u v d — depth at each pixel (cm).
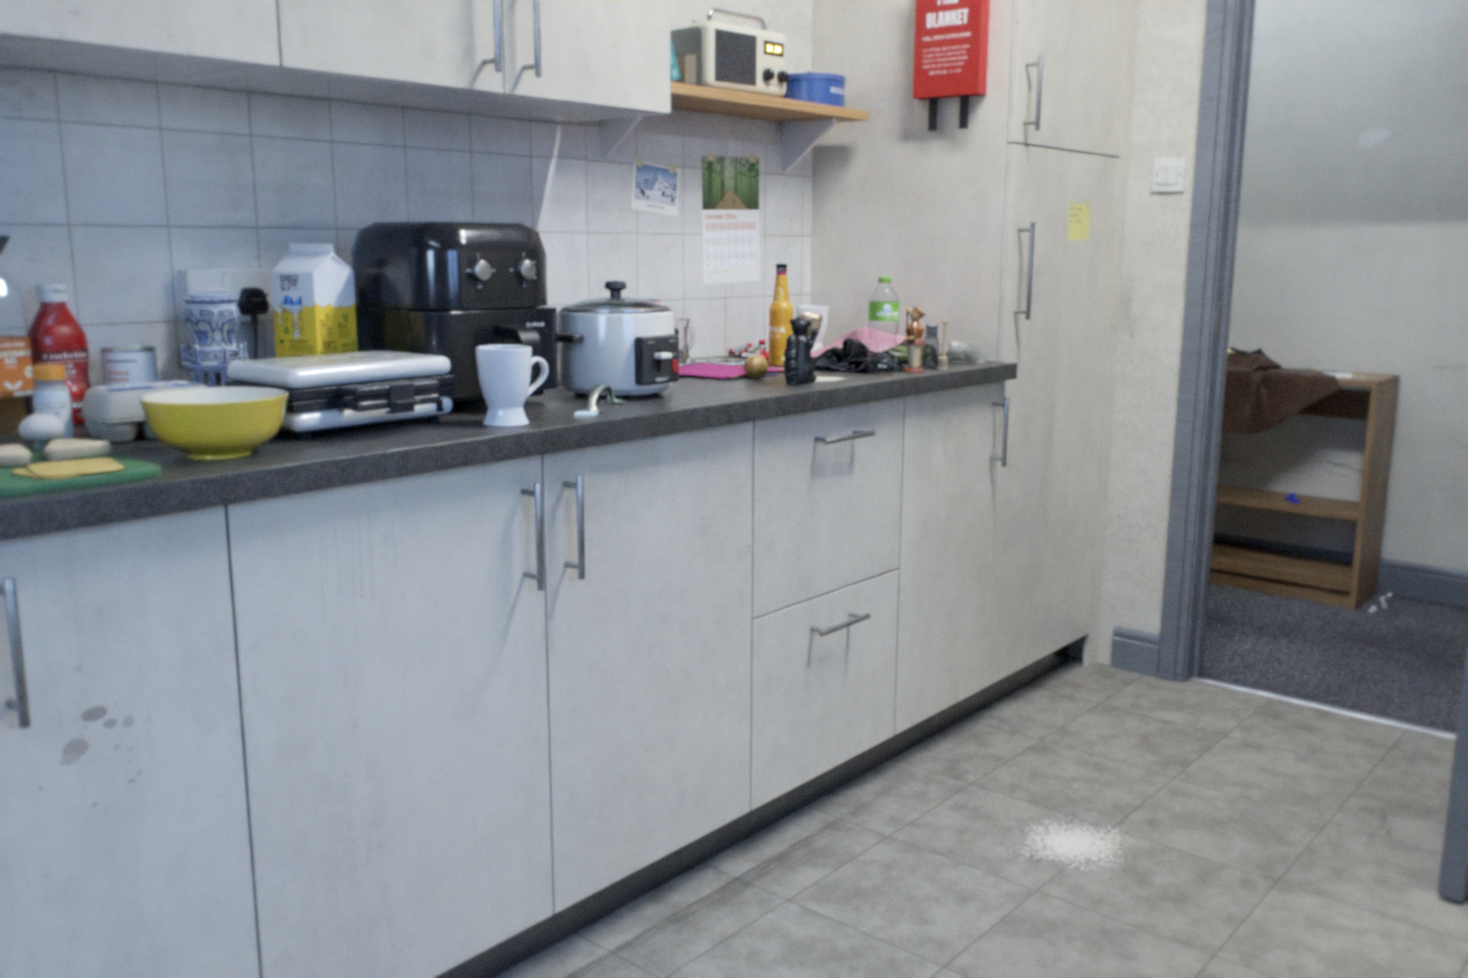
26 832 138.1
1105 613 356.0
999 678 314.0
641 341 212.8
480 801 188.0
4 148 179.0
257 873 160.7
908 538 272.0
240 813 157.7
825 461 244.7
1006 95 284.2
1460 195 403.4
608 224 270.1
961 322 300.1
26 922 139.3
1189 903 227.9
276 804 161.5
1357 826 258.7
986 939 215.6
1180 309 329.8
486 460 175.7
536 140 252.2
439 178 235.7
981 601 301.4
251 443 155.9
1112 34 316.0
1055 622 334.9
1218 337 328.4
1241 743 301.5
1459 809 225.2
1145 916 223.3
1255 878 237.1
